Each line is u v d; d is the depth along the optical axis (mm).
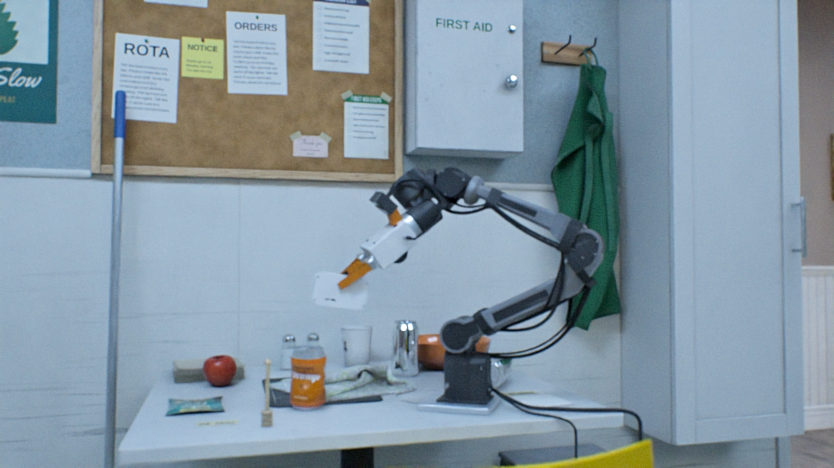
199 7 1723
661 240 1843
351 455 1396
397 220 1272
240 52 1745
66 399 1626
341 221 1818
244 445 1032
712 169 1843
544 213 1213
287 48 1779
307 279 1789
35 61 1628
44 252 1623
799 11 4026
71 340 1633
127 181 1677
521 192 1962
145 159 1677
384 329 1841
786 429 1873
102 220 1659
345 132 1813
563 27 2015
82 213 1648
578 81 2023
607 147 1908
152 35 1690
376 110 1838
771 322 1880
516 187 1950
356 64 1827
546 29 2000
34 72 1627
